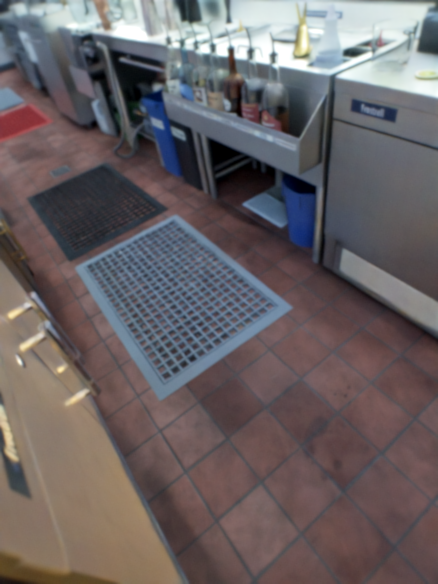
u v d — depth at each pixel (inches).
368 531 34.30
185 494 39.19
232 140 52.05
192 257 66.25
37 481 13.41
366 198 43.06
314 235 56.83
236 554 34.74
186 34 67.66
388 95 34.11
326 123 42.08
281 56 47.34
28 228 83.36
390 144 36.79
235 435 42.85
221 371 49.24
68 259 72.26
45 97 161.00
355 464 38.59
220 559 34.61
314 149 43.48
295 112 44.79
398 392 43.34
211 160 72.96
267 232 68.57
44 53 110.24
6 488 10.55
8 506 10.05
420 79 33.76
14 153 118.44
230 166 83.77
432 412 41.05
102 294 63.41
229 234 69.92
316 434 41.48
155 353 52.62
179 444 43.13
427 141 33.49
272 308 55.01
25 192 96.74
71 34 90.44
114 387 50.04
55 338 24.76
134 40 68.94
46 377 25.77
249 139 48.64
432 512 34.52
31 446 14.98
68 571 11.63
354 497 36.47
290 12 57.23
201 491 39.17
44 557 10.54
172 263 65.94
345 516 35.45
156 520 37.84
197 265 65.08
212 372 49.35
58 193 92.34
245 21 64.76
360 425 41.35
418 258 41.28
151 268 66.51
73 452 20.61
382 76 35.70
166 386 48.55
